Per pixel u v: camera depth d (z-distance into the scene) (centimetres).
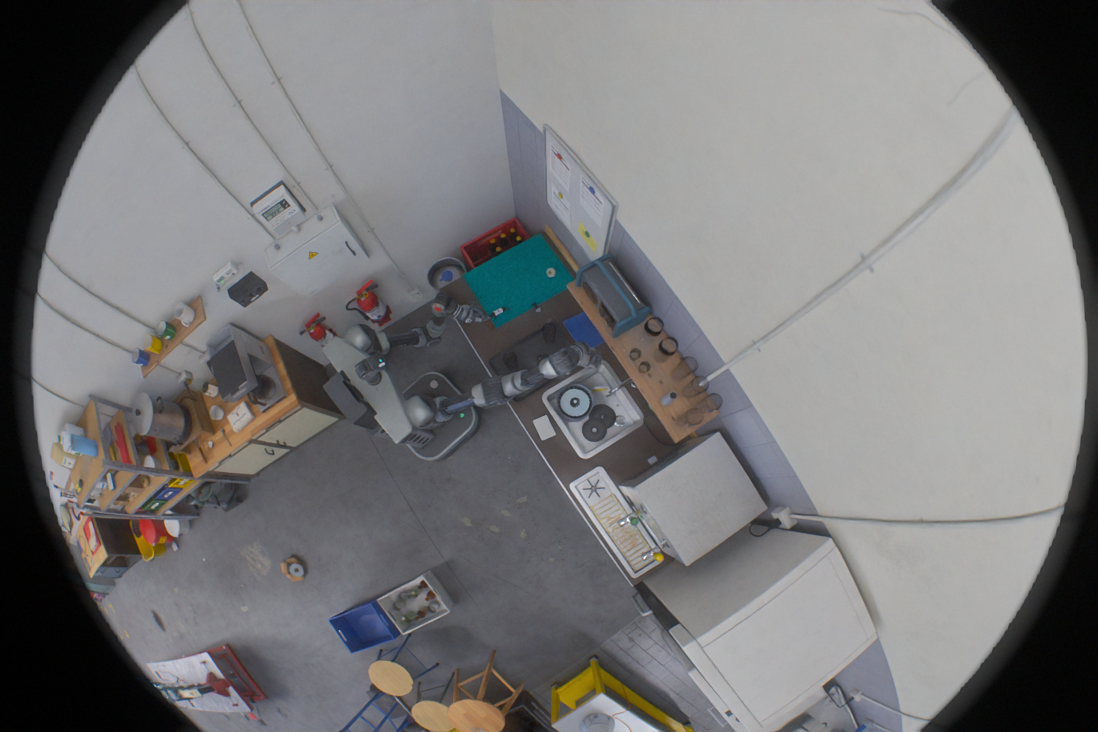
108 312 134.7
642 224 156.5
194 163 120.4
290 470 316.6
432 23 134.3
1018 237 36.6
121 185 94.8
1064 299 28.5
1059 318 31.5
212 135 116.5
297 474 316.1
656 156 122.2
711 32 71.4
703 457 186.4
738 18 62.6
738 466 185.5
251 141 133.6
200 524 301.4
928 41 30.2
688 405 187.0
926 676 93.5
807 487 147.5
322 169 173.7
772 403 143.2
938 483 79.3
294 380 258.4
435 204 247.4
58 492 145.8
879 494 106.2
